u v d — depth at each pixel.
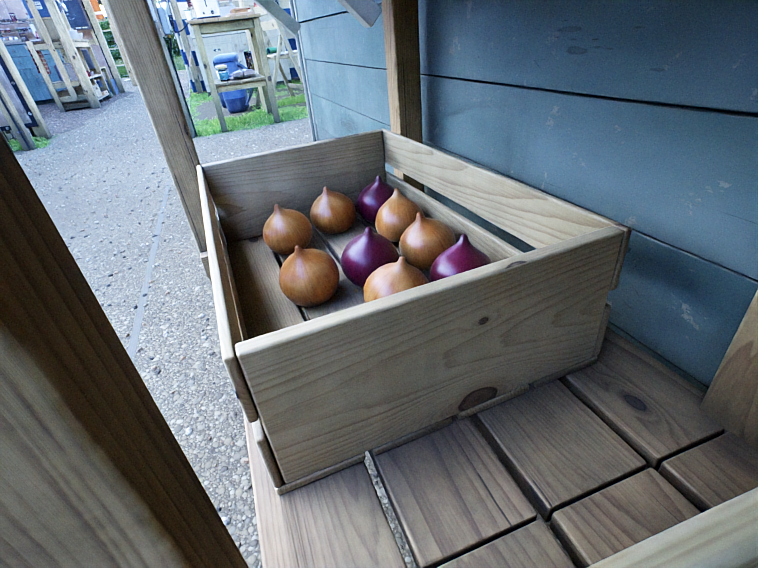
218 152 2.639
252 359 0.240
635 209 0.419
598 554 0.255
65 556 0.119
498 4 0.528
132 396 0.135
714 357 0.384
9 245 0.091
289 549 0.276
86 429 0.103
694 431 0.319
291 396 0.265
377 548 0.271
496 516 0.280
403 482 0.308
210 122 3.568
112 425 0.115
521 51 0.510
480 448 0.325
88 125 4.358
